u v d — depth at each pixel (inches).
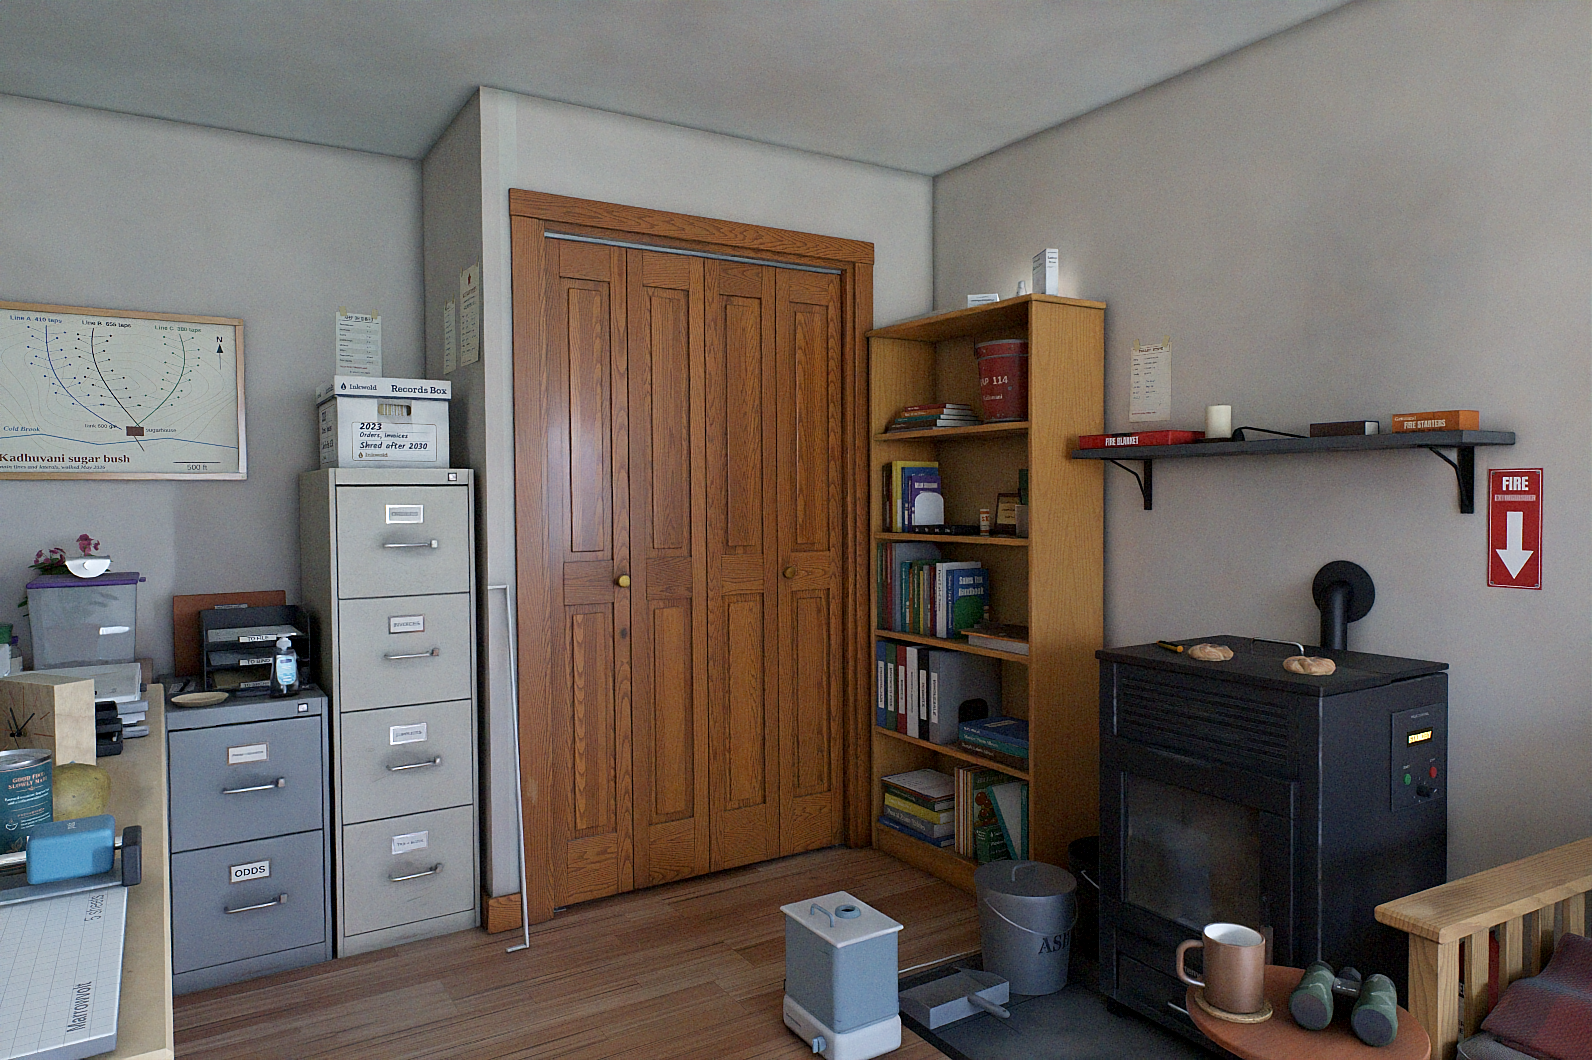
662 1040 91.89
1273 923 78.81
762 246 130.55
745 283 131.80
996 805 121.67
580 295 120.39
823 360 138.85
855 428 139.13
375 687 110.05
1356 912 79.42
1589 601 79.94
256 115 120.73
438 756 113.26
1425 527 90.08
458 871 115.08
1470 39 86.30
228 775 102.94
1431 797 84.50
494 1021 95.45
